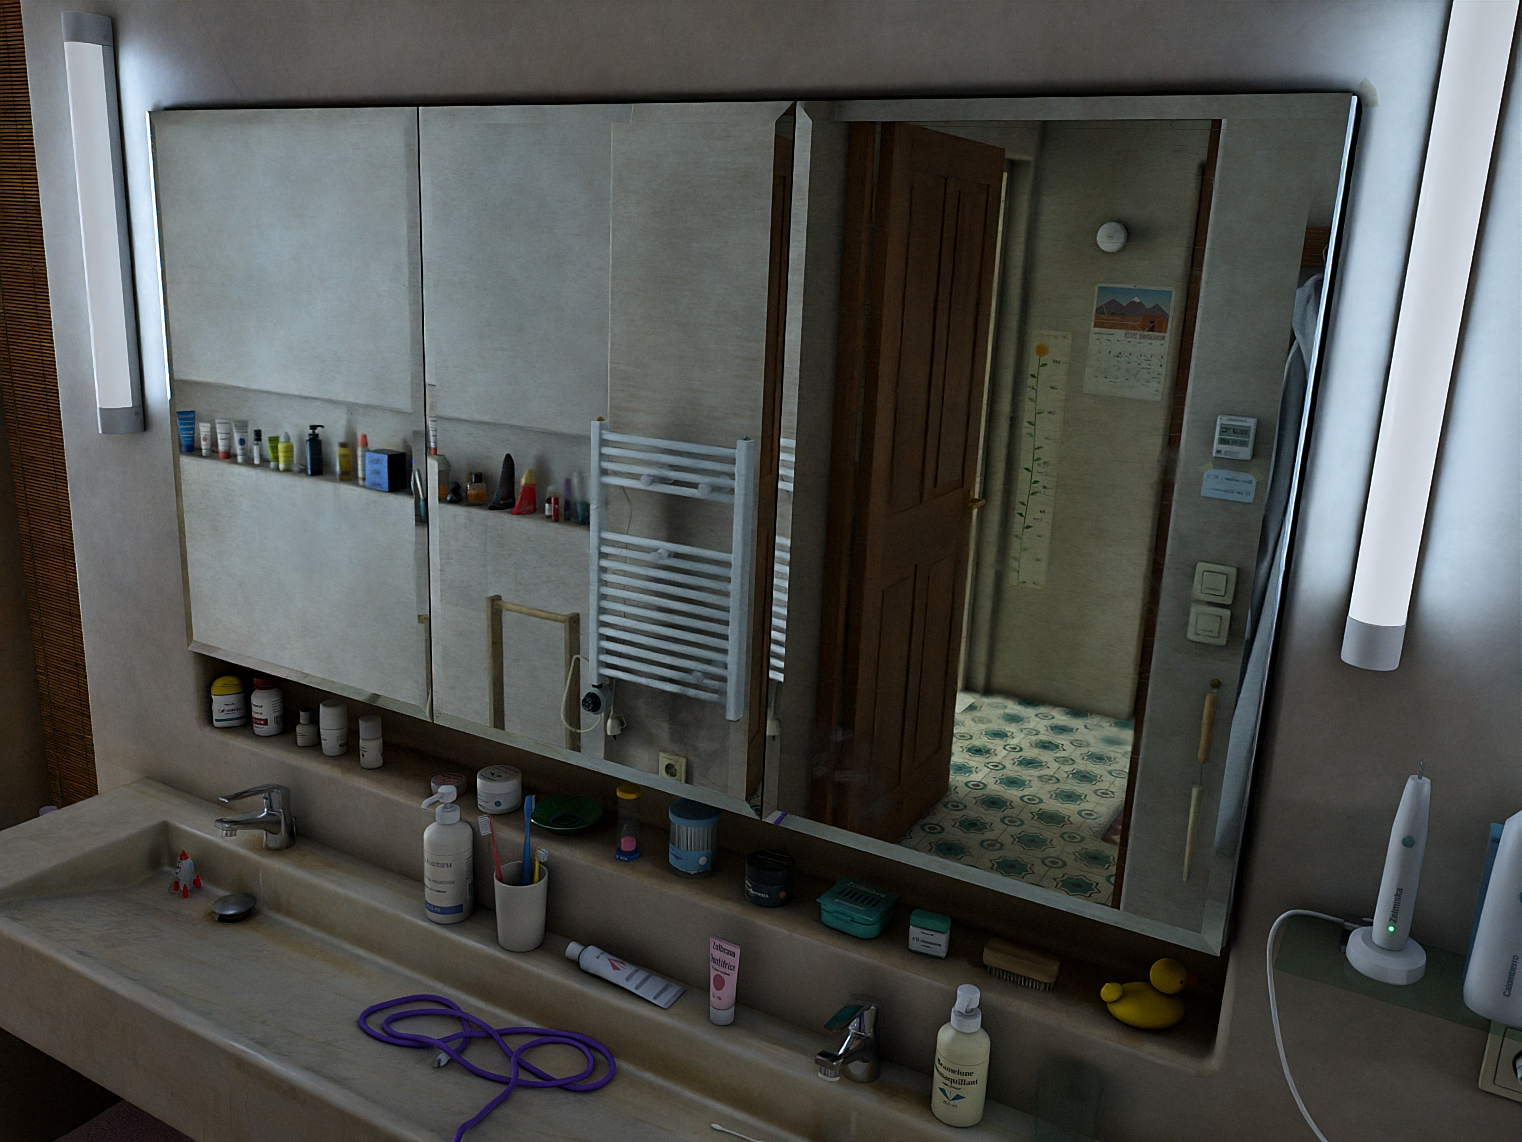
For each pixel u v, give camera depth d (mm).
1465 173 966
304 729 1953
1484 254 1018
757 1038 1503
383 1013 1633
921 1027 1441
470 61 1486
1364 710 1133
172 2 1718
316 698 2077
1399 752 1126
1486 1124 1152
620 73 1387
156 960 1657
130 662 2081
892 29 1225
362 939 1783
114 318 1863
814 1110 1436
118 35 1786
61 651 2565
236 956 1729
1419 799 1054
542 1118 1421
